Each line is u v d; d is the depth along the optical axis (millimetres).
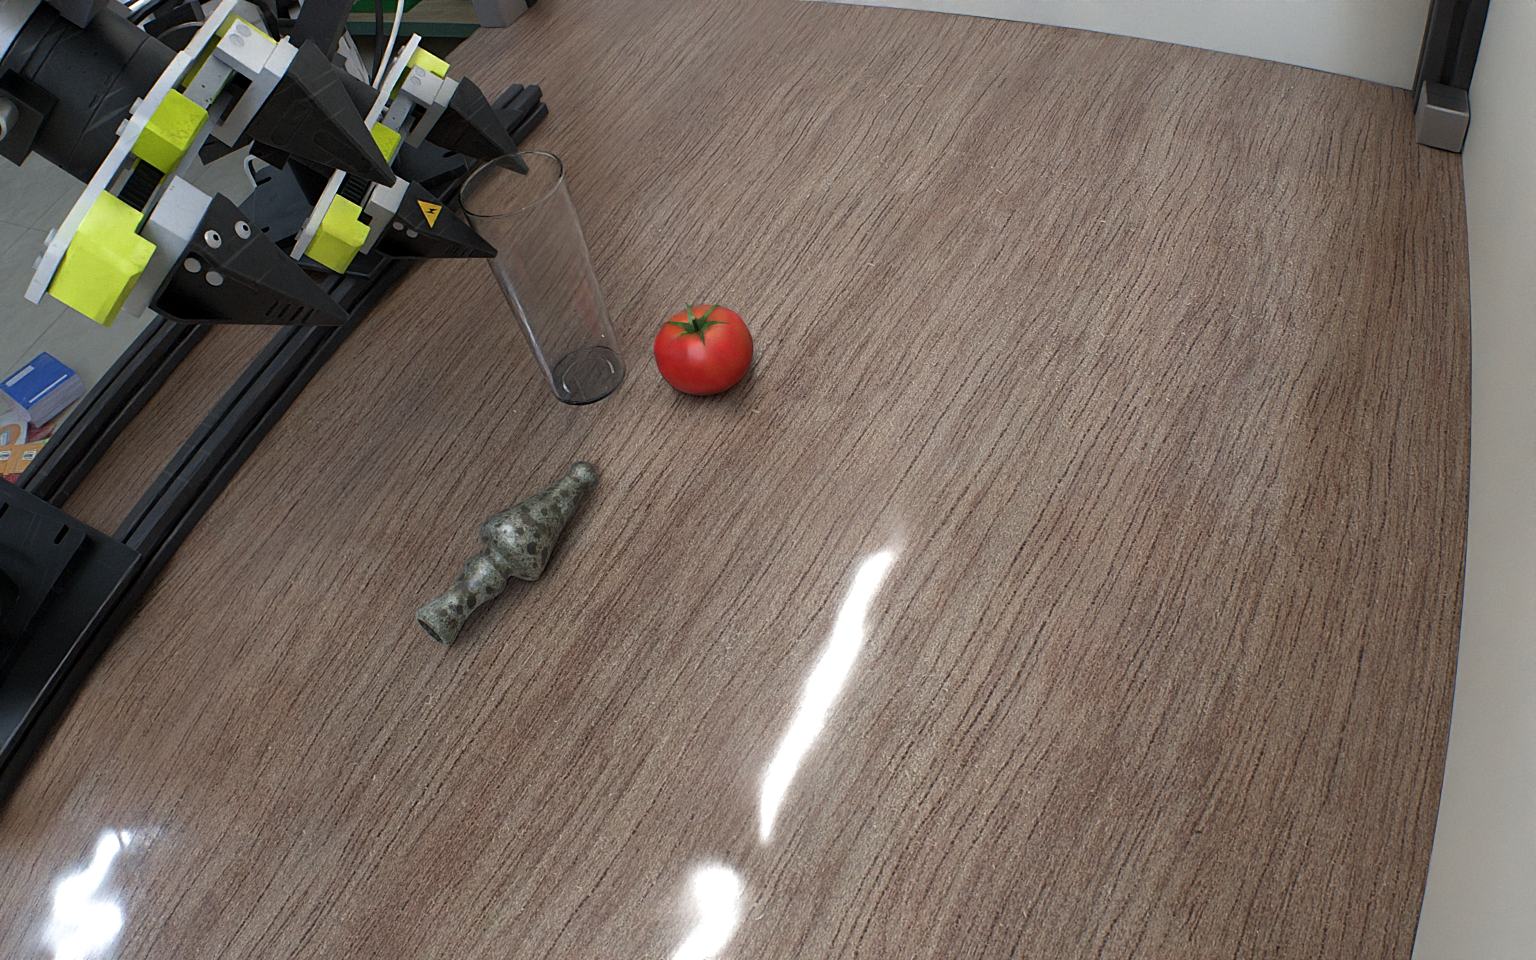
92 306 275
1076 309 648
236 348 770
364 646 579
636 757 512
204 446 662
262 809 523
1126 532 544
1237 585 513
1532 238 468
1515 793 330
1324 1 726
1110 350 623
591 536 601
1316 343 600
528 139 873
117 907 495
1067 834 453
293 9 677
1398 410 560
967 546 556
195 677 583
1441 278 616
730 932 451
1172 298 641
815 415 629
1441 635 472
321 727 550
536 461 643
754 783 494
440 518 628
